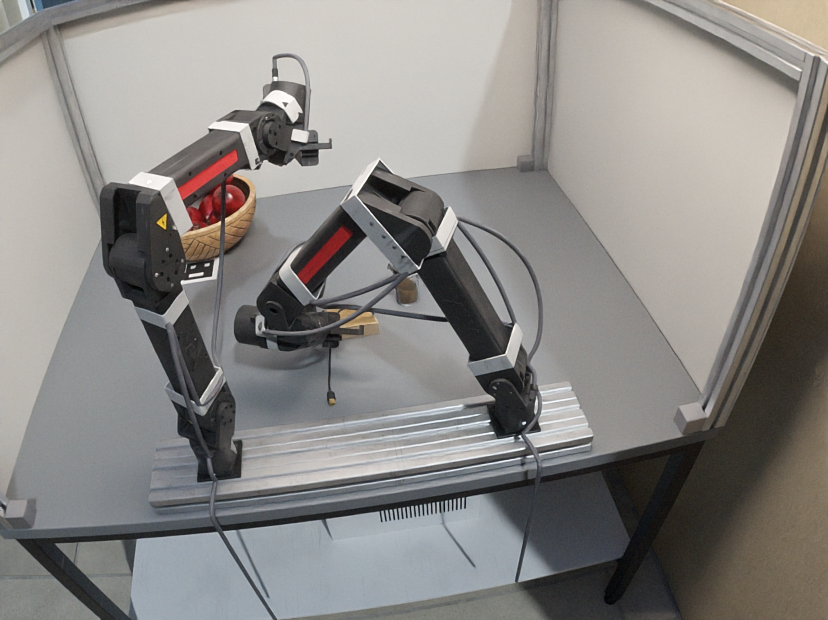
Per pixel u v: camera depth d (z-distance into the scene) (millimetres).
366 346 1134
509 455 893
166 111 1390
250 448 914
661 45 929
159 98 1364
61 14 1145
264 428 942
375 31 1354
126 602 1497
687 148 923
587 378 1042
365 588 1304
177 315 692
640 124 1068
